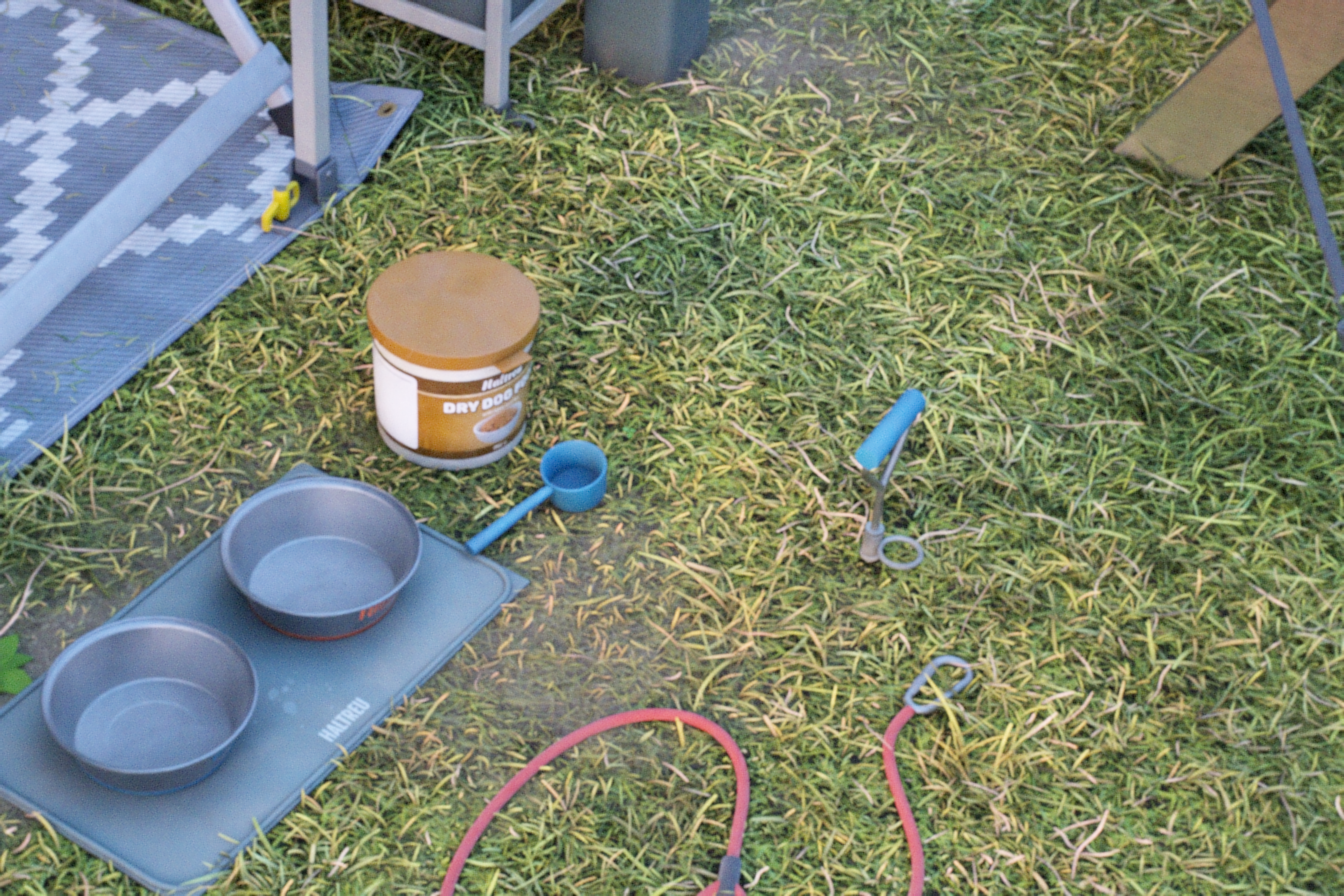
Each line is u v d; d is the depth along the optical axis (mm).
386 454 2360
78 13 2858
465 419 2307
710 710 2151
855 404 2437
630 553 2284
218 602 2203
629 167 2712
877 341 2513
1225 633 2256
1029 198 2718
